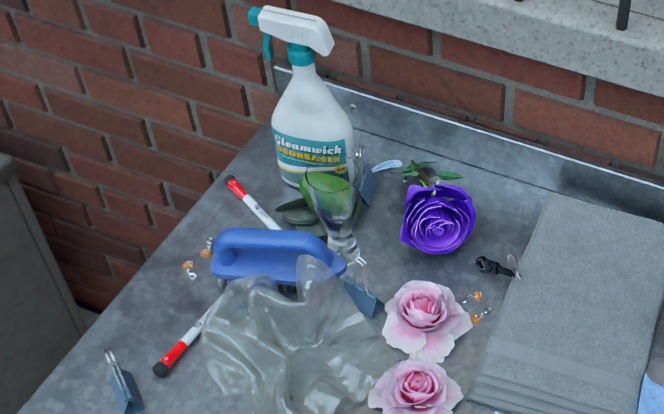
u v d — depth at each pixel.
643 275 1.257
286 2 1.349
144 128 1.678
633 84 1.167
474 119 1.381
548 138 1.355
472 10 1.178
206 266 1.250
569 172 1.337
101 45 1.558
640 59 1.138
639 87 1.166
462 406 1.139
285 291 1.226
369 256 1.277
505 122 1.363
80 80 1.652
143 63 1.550
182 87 1.556
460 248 1.296
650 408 1.150
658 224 1.306
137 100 1.625
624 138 1.295
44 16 1.558
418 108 1.368
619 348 1.180
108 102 1.657
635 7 1.168
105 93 1.642
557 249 1.276
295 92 1.230
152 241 1.921
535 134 1.358
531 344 1.176
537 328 1.192
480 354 1.188
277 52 1.421
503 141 1.342
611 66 1.160
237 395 1.130
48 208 1.980
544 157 1.335
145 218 1.870
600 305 1.223
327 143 1.273
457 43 1.285
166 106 1.608
